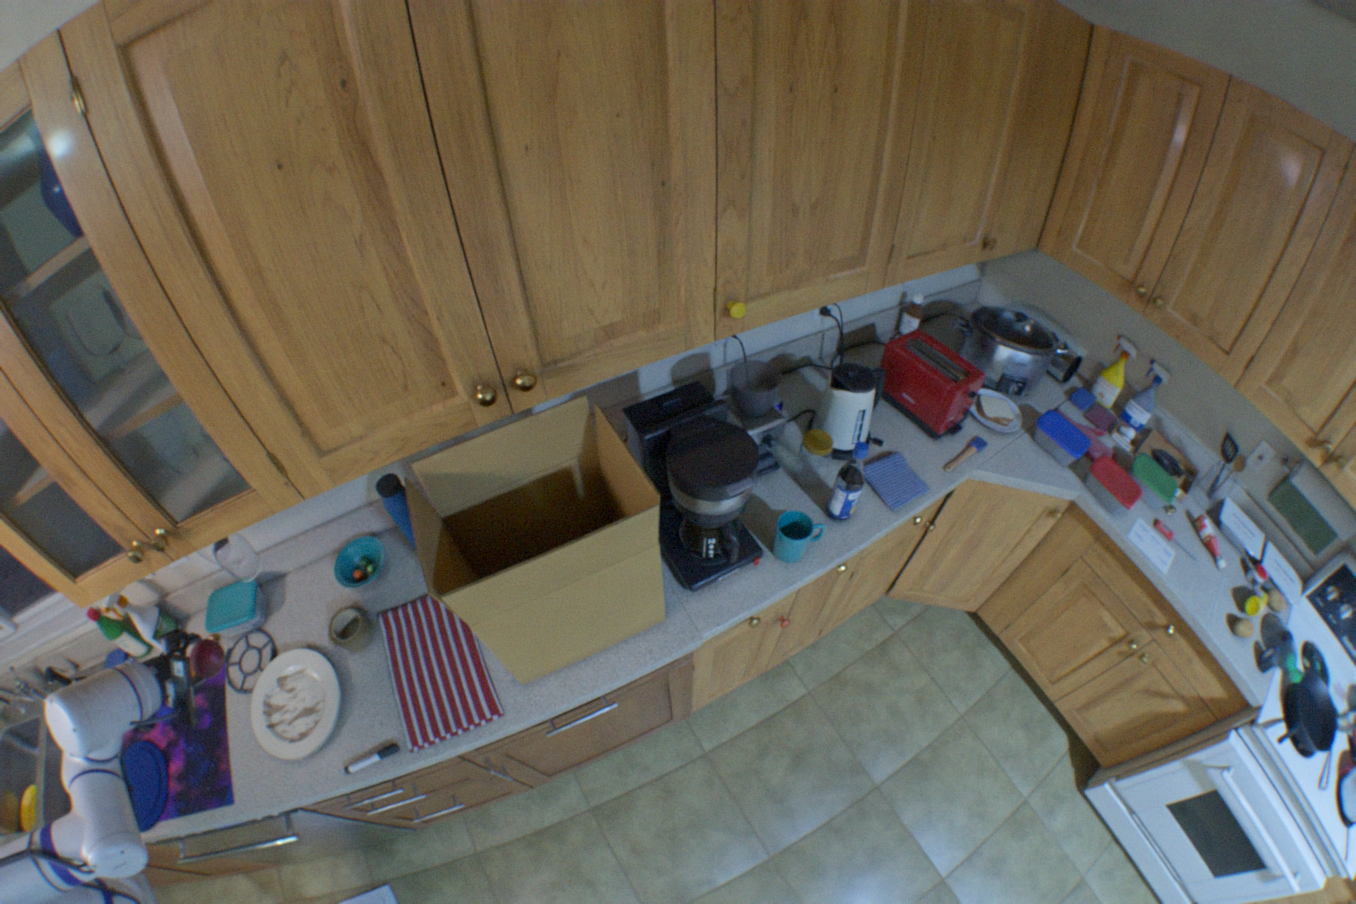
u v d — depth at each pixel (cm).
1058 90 83.2
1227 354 77.8
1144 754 102.9
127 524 51.9
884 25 58.5
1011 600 156.1
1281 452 80.1
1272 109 39.5
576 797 149.9
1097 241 104.9
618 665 95.9
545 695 91.8
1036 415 137.7
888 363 136.8
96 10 15.9
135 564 56.1
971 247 109.1
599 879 129.4
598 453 96.1
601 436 89.9
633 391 134.4
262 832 82.9
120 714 39.4
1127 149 82.8
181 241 37.9
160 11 20.9
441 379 69.8
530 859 133.8
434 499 84.2
